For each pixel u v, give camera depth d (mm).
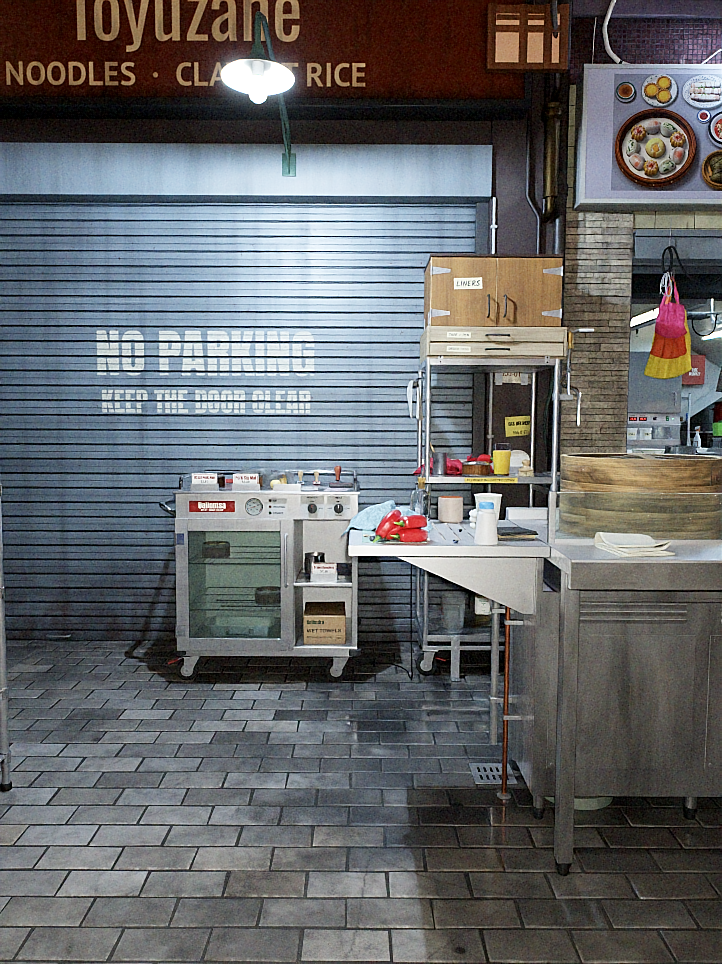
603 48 3542
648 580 1663
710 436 9017
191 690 3124
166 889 1784
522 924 1669
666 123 3435
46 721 2791
